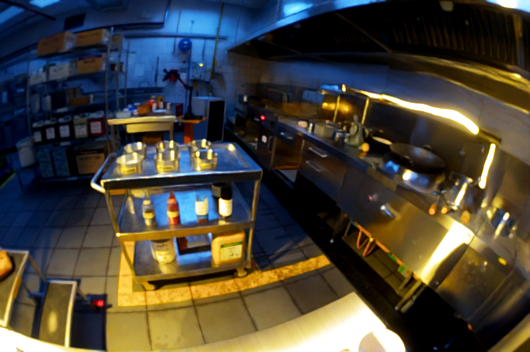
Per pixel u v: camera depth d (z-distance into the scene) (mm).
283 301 1185
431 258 889
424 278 915
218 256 1152
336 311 363
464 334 784
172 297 1057
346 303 382
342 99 2512
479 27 701
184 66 4054
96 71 1452
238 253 1202
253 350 273
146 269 1017
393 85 1911
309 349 283
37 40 1743
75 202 1564
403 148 1516
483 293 555
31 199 1308
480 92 1055
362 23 1765
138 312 885
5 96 1547
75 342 515
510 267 438
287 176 2436
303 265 1499
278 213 2100
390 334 230
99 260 1105
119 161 796
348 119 2465
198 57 4130
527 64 477
